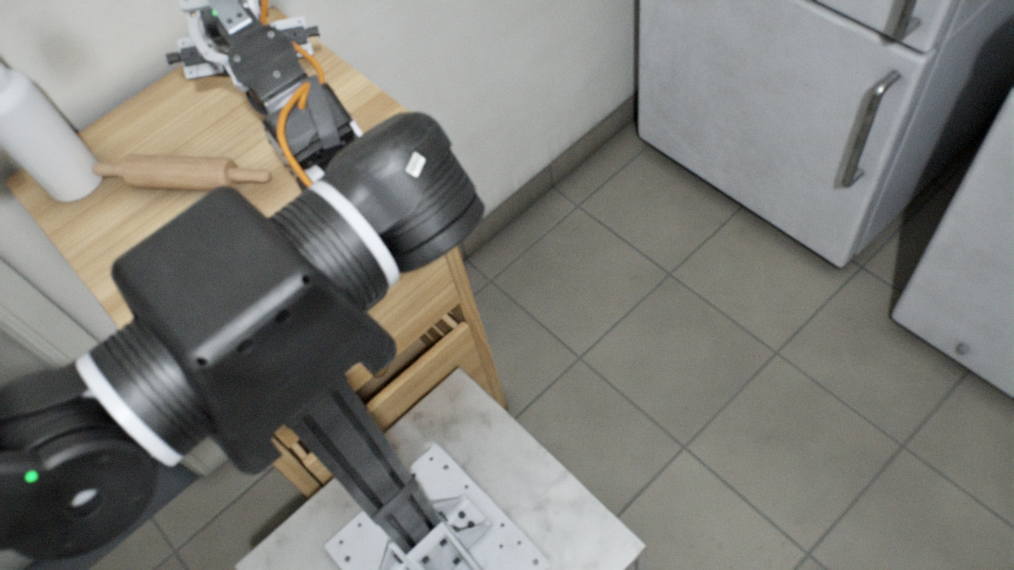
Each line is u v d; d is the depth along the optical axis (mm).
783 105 1637
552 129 1990
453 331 1431
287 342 565
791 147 1700
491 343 1912
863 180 1606
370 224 608
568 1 1744
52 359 1346
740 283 1913
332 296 573
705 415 1756
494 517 1210
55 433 528
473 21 1579
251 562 1231
